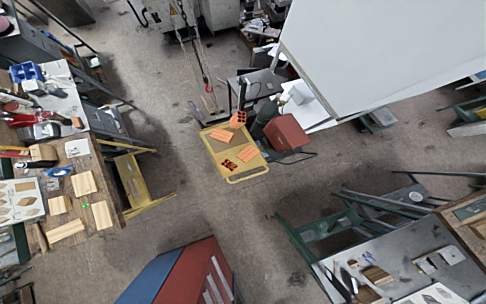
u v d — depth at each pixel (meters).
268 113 0.929
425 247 0.762
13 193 0.722
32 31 1.183
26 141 0.871
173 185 1.604
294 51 0.919
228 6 1.775
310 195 1.597
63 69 1.023
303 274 1.416
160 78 1.938
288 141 0.813
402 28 0.461
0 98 0.828
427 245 0.764
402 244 0.764
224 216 1.533
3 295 1.287
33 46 1.149
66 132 0.910
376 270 0.717
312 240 1.344
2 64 1.041
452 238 0.774
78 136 0.885
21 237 0.742
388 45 0.510
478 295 0.730
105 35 2.103
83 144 0.872
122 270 1.404
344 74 0.700
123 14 2.206
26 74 0.979
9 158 0.851
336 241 1.490
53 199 0.767
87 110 1.028
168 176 1.627
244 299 1.361
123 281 1.382
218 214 1.537
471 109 1.716
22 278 1.377
